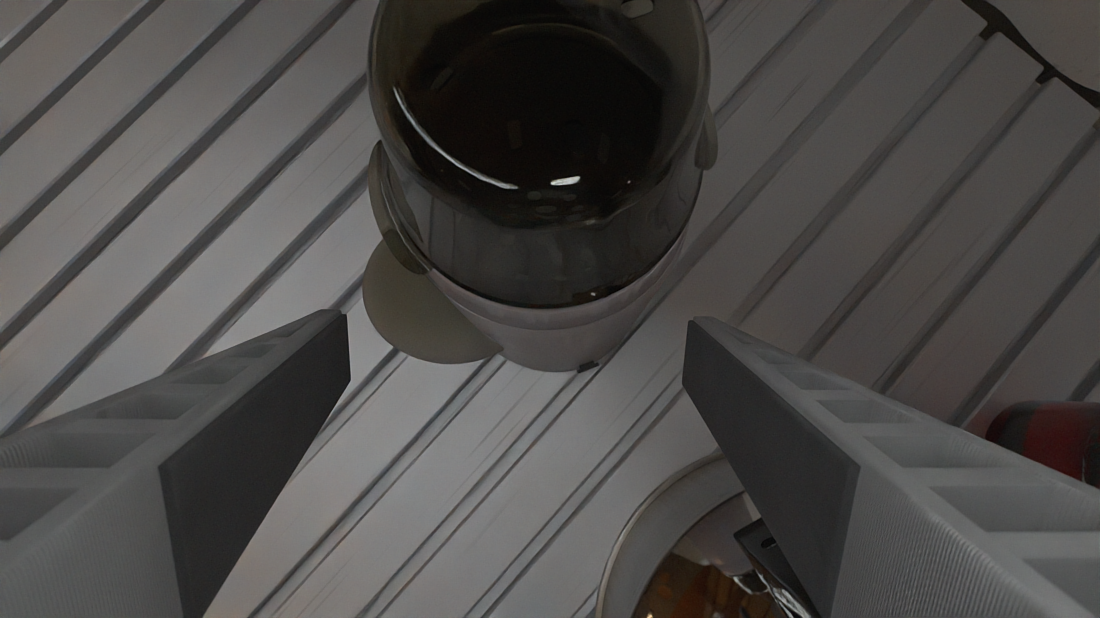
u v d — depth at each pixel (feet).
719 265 1.236
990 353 1.218
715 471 1.096
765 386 0.259
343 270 1.230
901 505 0.169
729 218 1.288
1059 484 0.176
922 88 1.283
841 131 1.270
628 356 1.213
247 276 1.227
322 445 1.228
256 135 1.262
